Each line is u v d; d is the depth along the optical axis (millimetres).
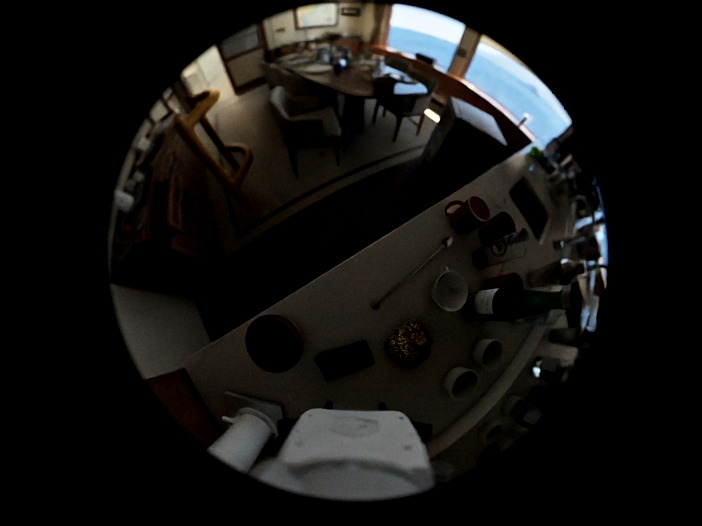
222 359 309
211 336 991
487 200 501
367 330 364
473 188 510
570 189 431
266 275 1271
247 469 104
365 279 398
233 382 293
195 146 588
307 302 374
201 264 878
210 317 1111
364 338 359
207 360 300
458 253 432
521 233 373
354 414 111
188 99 564
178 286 830
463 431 236
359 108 1529
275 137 1743
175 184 610
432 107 2234
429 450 234
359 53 911
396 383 328
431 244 434
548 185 625
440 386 325
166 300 707
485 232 423
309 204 1473
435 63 1693
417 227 445
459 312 385
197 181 1146
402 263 414
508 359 343
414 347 318
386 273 405
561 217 557
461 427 254
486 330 372
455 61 1417
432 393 319
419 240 435
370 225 1447
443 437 255
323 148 1694
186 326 789
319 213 1452
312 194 1505
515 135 1457
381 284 397
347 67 1183
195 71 1792
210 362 300
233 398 267
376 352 350
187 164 1002
